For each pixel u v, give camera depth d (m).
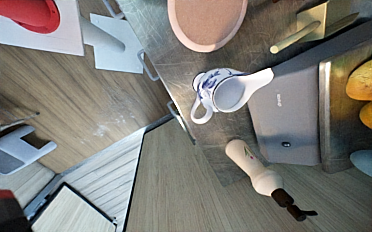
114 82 1.114
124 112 1.230
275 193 0.238
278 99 0.259
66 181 1.431
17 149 1.024
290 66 0.251
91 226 1.482
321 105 0.235
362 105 0.235
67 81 1.060
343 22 0.259
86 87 1.097
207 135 0.348
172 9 0.191
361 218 0.339
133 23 0.229
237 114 0.336
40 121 1.151
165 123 1.276
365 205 0.351
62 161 1.331
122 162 1.449
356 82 0.198
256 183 0.257
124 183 1.578
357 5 0.276
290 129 0.286
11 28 0.338
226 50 0.270
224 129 0.348
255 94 0.271
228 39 0.219
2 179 1.069
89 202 1.558
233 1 0.200
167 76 0.272
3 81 1.006
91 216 1.521
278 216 0.386
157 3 0.223
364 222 0.334
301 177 0.434
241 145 0.333
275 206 0.404
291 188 0.422
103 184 1.527
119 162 1.443
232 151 0.337
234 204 0.452
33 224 1.103
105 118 1.225
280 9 0.256
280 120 0.283
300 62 0.247
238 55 0.278
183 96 0.295
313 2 0.261
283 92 0.249
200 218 0.466
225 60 0.277
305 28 0.238
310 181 0.418
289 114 0.269
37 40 0.352
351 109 0.236
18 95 1.053
